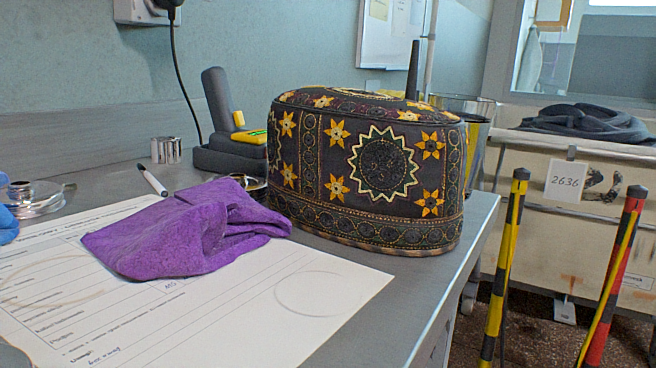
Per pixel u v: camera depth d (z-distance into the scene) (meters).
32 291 0.288
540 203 1.797
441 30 2.010
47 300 0.280
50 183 0.452
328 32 1.099
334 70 1.164
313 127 0.387
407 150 0.353
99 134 0.577
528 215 1.834
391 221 0.368
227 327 0.265
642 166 1.594
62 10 0.525
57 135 0.528
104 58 0.584
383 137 0.355
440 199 0.365
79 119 0.549
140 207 0.449
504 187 1.847
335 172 0.381
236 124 0.601
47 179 0.522
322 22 1.065
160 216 0.368
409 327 0.277
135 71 0.630
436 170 0.357
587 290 1.809
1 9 0.469
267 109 0.932
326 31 1.090
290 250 0.373
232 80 0.818
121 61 0.607
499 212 1.886
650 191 1.605
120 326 0.259
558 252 1.820
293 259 0.357
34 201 0.405
